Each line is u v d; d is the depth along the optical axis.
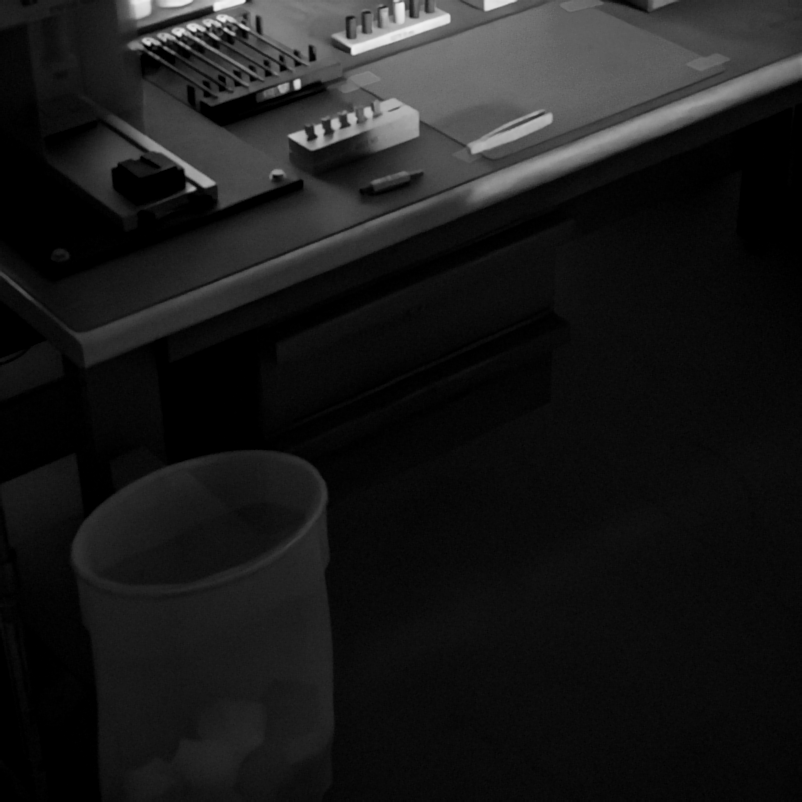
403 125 2.091
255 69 2.200
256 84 2.172
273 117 2.156
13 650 2.049
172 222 1.939
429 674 2.675
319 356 2.056
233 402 2.083
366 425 2.106
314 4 2.415
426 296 2.072
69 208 1.966
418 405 2.145
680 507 2.976
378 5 2.409
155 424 1.969
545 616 2.771
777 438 3.121
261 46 2.299
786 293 3.486
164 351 1.913
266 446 2.068
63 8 1.924
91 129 2.081
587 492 3.010
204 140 2.087
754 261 3.581
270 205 1.990
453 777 2.514
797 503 2.980
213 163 2.042
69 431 2.800
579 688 2.648
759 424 3.153
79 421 1.927
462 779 2.510
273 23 2.368
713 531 2.926
